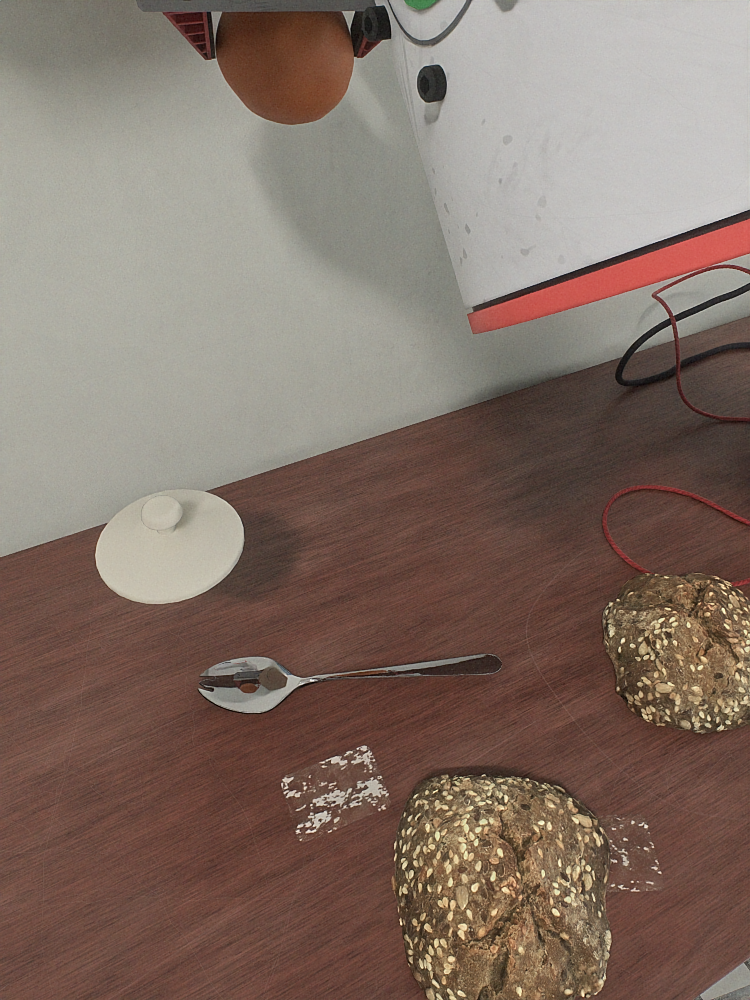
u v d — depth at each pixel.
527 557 0.495
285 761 0.389
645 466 0.563
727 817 0.373
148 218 0.398
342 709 0.412
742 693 0.391
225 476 0.563
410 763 0.390
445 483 0.545
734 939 0.334
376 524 0.514
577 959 0.310
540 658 0.438
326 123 0.409
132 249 0.406
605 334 0.669
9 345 0.410
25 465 0.470
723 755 0.397
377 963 0.324
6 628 0.446
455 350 0.588
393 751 0.395
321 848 0.358
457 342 0.583
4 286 0.387
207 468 0.548
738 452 0.577
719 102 0.060
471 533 0.510
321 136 0.413
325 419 0.572
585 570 0.488
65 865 0.350
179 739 0.397
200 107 0.372
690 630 0.409
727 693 0.390
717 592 0.426
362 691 0.420
